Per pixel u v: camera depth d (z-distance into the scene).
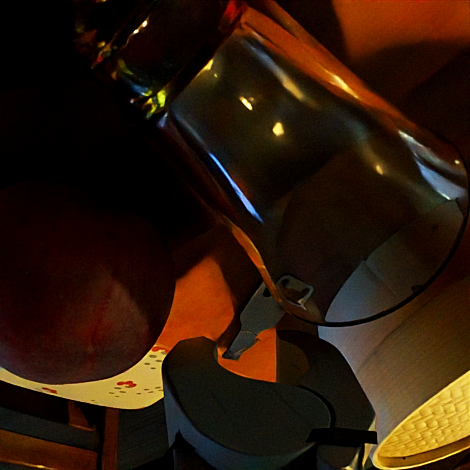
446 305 0.200
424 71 0.183
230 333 0.286
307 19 0.156
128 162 0.181
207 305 0.260
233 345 0.284
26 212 0.130
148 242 0.162
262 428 0.119
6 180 0.171
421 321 0.207
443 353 0.190
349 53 0.170
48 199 0.137
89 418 0.798
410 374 0.202
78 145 0.169
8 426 1.660
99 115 0.163
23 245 0.124
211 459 0.116
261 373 0.335
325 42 0.164
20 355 0.127
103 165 0.179
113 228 0.145
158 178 0.190
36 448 0.597
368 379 0.230
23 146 0.163
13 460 0.556
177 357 0.176
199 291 0.249
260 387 0.143
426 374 0.194
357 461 0.106
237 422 0.122
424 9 0.162
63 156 0.171
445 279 0.208
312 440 0.111
